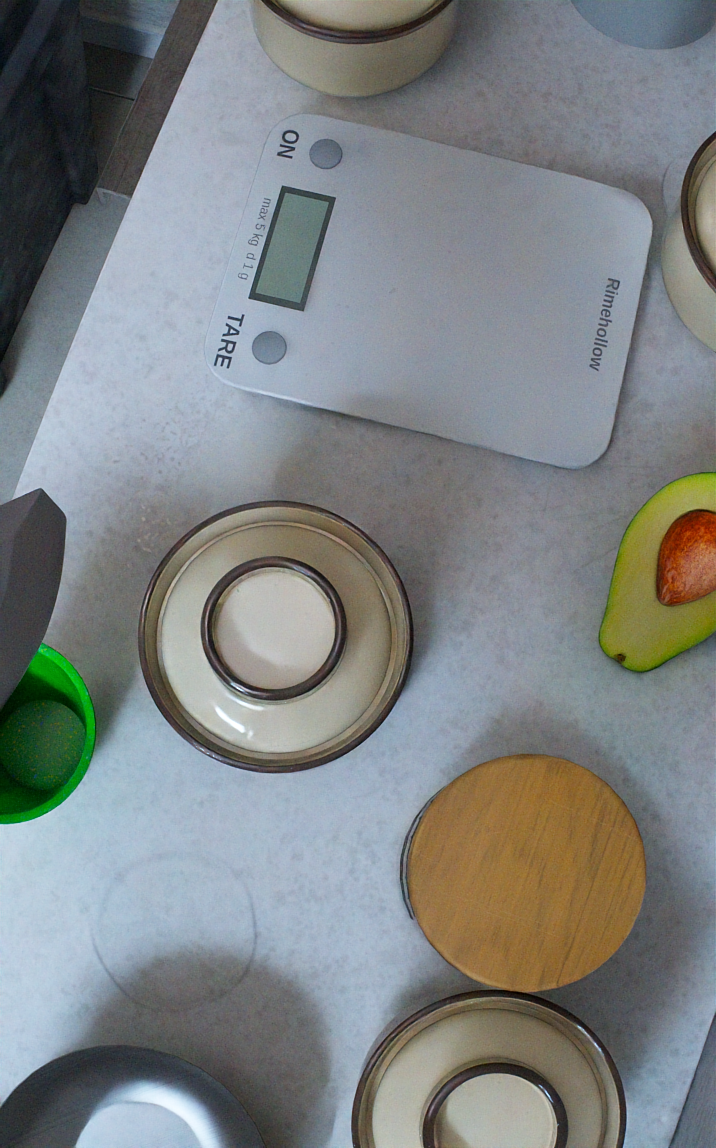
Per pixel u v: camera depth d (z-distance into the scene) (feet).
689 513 2.416
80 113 5.056
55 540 1.533
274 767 2.185
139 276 2.630
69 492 2.557
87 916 2.428
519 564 2.547
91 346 2.605
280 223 2.583
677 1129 2.395
